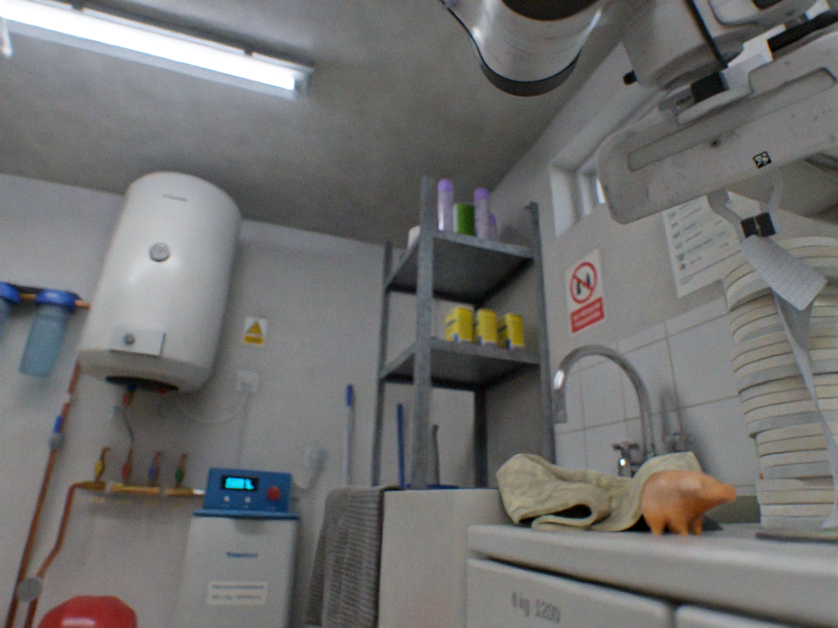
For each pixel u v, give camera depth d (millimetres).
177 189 1682
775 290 346
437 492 504
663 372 993
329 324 2183
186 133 1695
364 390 2131
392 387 2179
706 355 899
